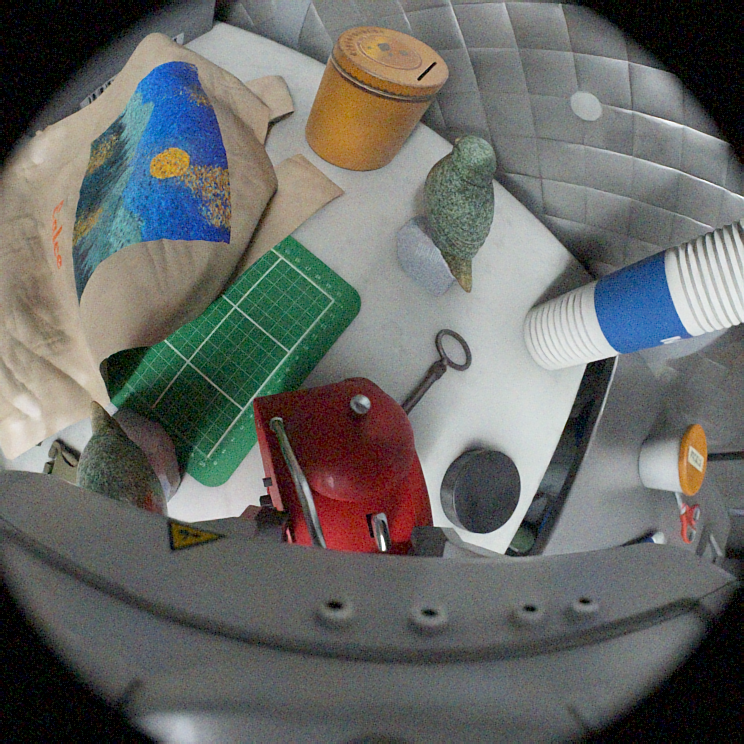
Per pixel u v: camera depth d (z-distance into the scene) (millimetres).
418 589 65
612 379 417
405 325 297
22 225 190
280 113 269
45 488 67
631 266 223
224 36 282
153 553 59
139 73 176
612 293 233
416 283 305
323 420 132
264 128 261
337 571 70
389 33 209
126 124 199
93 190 195
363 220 299
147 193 170
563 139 281
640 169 251
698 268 160
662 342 214
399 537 143
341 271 286
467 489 272
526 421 323
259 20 290
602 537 382
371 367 283
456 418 300
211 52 275
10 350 172
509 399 320
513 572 73
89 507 68
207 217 192
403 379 290
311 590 61
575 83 220
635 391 433
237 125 222
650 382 451
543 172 331
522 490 313
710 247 150
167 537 68
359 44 196
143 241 163
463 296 319
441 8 213
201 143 190
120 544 58
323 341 271
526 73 240
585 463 382
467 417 303
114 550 55
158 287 168
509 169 354
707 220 233
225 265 211
